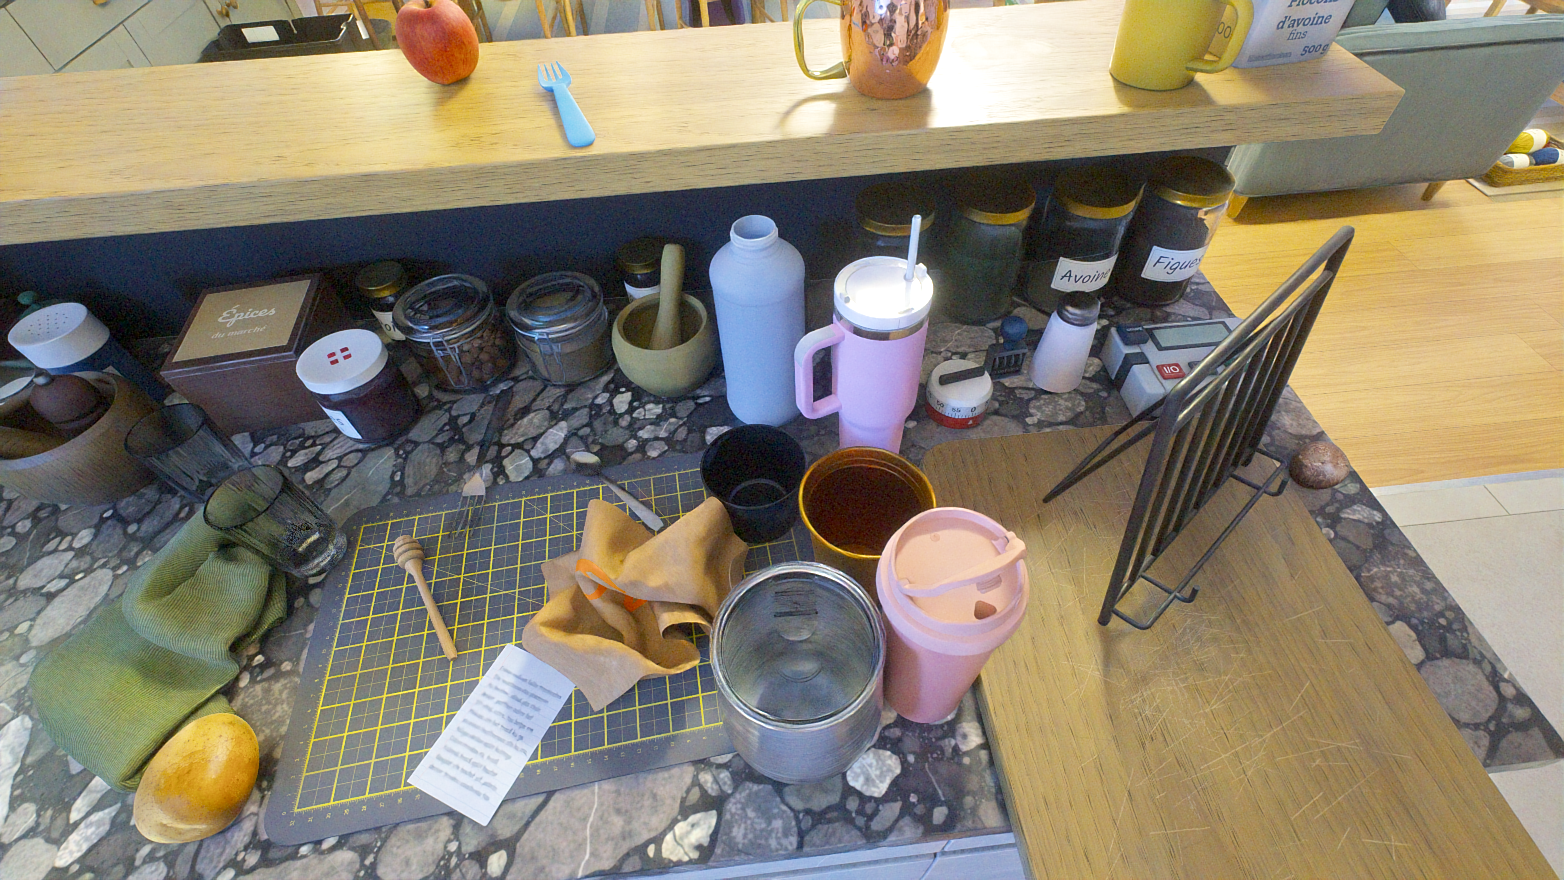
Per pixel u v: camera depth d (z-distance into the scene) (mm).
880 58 597
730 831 503
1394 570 619
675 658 565
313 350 704
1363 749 506
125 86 702
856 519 624
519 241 818
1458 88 2122
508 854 498
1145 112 610
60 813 524
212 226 603
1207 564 604
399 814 514
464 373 754
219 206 590
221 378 704
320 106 661
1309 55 657
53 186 581
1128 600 585
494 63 712
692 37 740
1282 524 627
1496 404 1911
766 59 699
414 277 840
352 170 583
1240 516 600
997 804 510
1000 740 517
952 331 834
